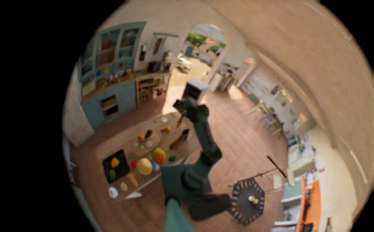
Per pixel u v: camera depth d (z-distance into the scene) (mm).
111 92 601
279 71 3702
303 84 2106
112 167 312
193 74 4131
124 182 345
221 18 1063
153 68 1188
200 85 1919
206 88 2017
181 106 460
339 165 1029
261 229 1222
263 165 2775
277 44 1247
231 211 1183
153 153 611
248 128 3609
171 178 383
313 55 536
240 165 2283
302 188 1823
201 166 446
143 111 1604
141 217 499
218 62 3003
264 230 1209
